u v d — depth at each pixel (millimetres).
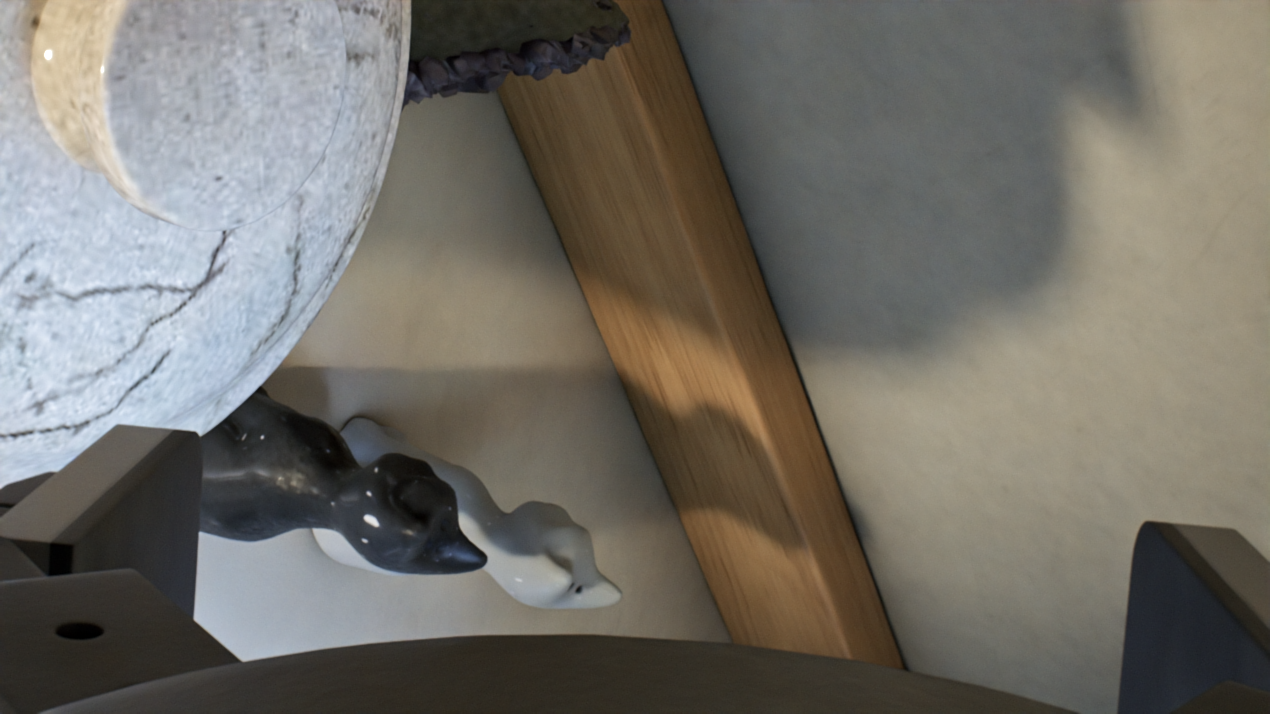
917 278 659
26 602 100
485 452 722
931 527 749
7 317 279
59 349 286
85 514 137
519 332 727
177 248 299
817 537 763
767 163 673
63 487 143
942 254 643
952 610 777
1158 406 621
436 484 557
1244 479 616
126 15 258
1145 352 609
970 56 577
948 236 635
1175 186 557
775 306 724
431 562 555
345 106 320
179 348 303
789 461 741
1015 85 573
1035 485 689
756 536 779
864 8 594
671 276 700
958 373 678
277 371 644
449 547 557
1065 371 640
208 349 308
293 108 281
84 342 289
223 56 271
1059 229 599
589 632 781
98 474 147
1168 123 544
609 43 515
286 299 319
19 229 279
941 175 619
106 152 261
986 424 686
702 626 837
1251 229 549
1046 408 658
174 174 267
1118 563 687
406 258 679
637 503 793
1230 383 593
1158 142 551
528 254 725
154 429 162
